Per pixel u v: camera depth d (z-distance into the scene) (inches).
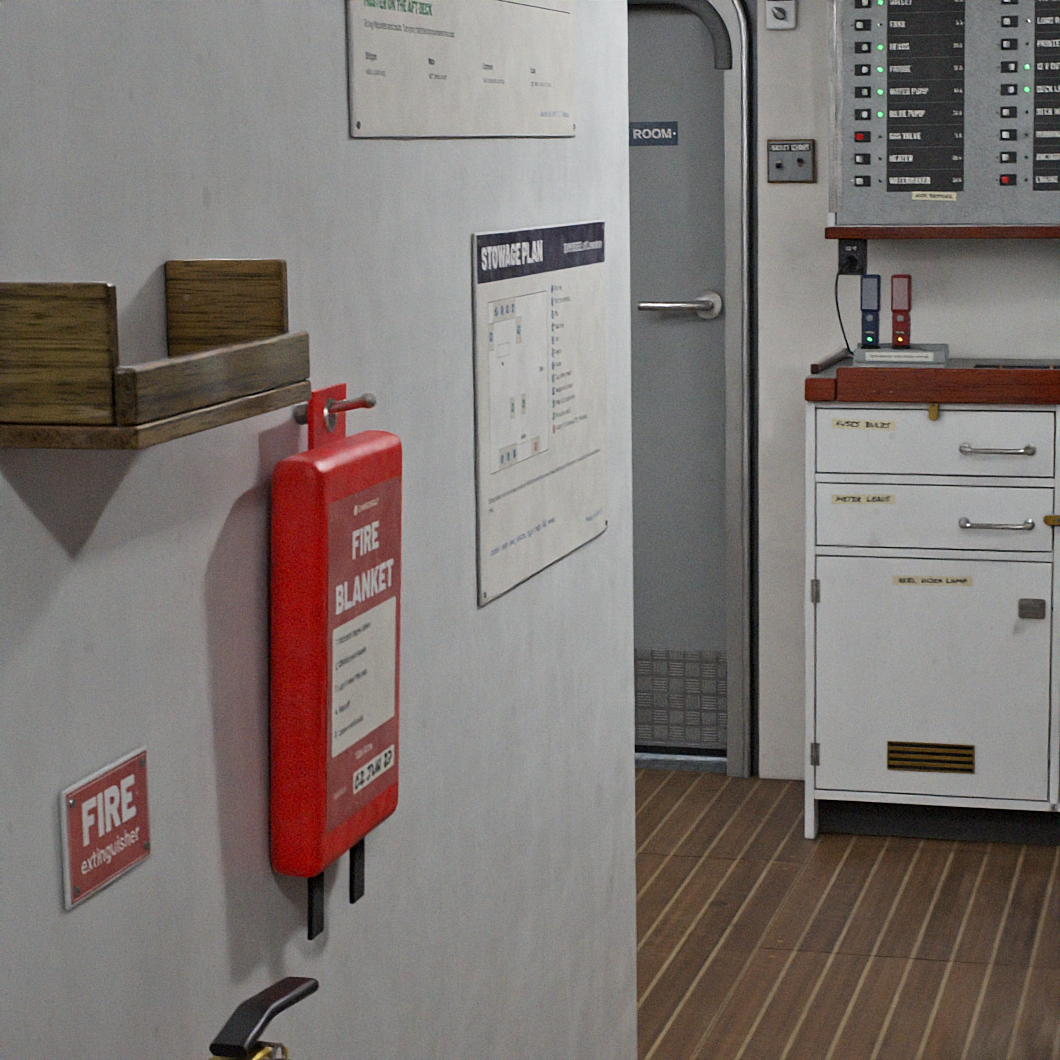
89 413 45.88
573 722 90.63
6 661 47.93
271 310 53.92
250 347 50.92
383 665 64.82
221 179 57.55
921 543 181.85
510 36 79.78
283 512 59.70
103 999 52.54
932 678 183.19
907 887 174.95
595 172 91.59
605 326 93.08
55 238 49.45
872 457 181.85
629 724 99.33
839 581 183.97
